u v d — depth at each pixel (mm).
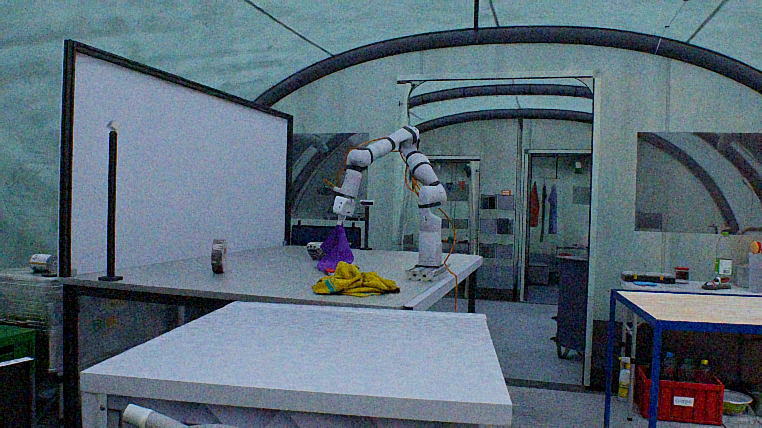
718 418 2956
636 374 3473
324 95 4019
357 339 1074
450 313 1363
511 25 3623
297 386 789
